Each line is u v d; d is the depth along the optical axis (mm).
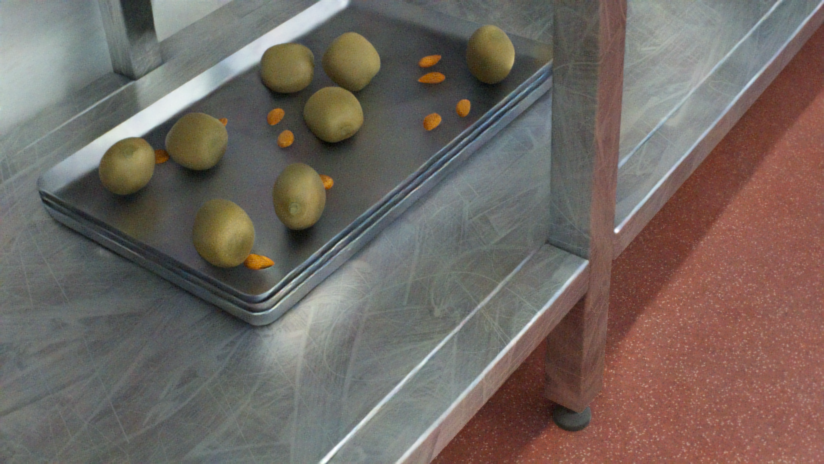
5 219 919
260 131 969
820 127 1324
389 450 702
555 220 841
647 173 922
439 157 900
